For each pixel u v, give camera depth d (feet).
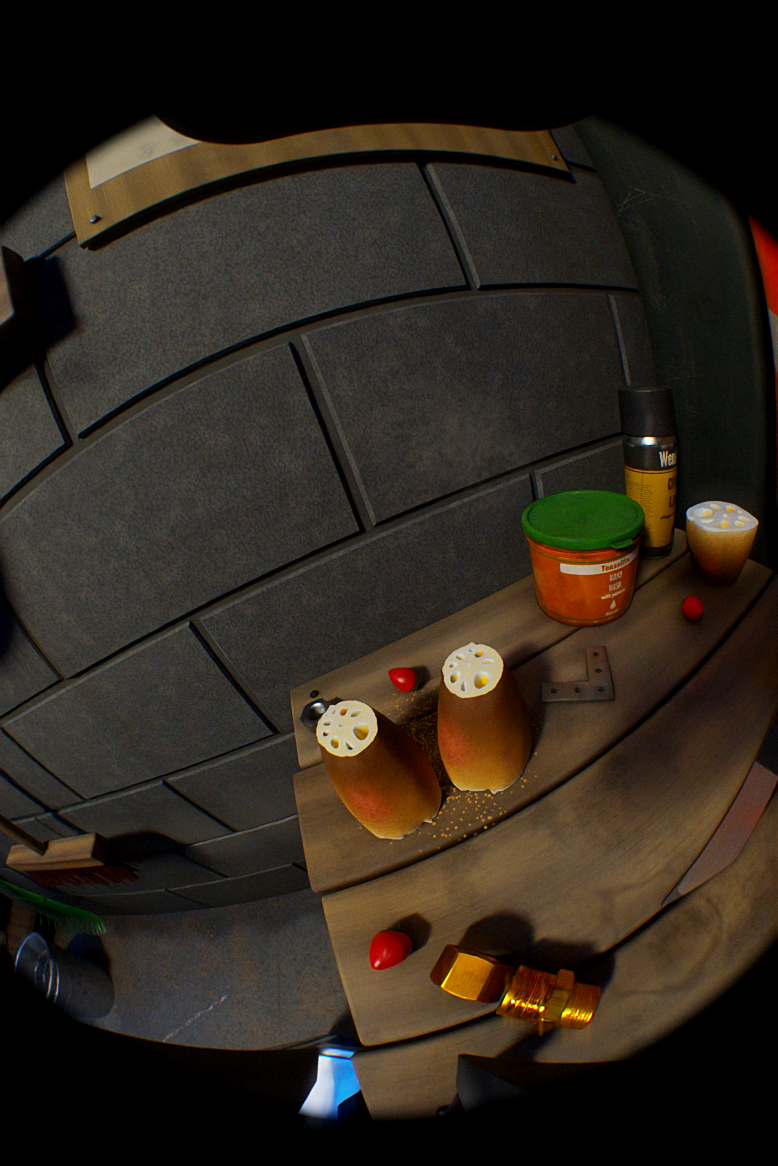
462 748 0.640
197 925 1.976
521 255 0.755
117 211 0.366
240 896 2.081
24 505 0.673
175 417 0.753
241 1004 1.304
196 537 0.913
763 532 0.825
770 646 0.577
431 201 0.615
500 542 1.227
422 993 0.340
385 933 0.425
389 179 0.552
